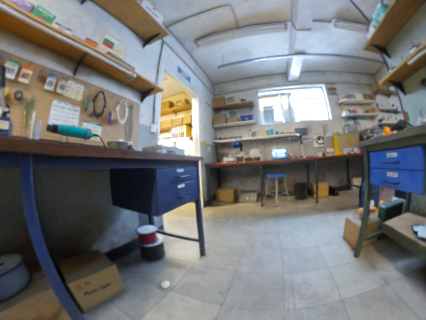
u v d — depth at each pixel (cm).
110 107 94.7
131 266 77.6
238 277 75.2
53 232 39.1
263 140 306.6
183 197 80.0
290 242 110.6
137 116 124.2
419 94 30.8
